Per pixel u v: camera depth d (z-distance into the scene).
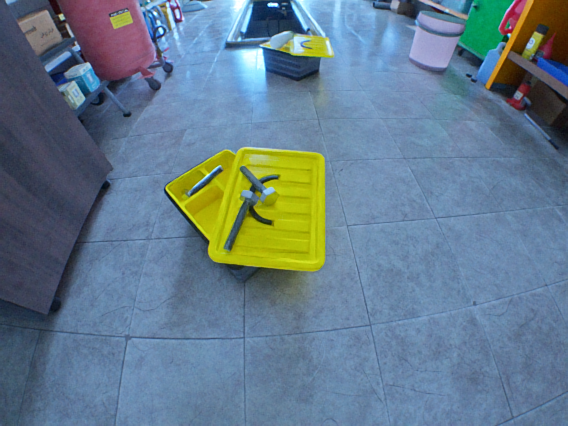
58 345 0.460
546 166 0.852
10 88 0.372
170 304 0.542
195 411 0.407
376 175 0.800
